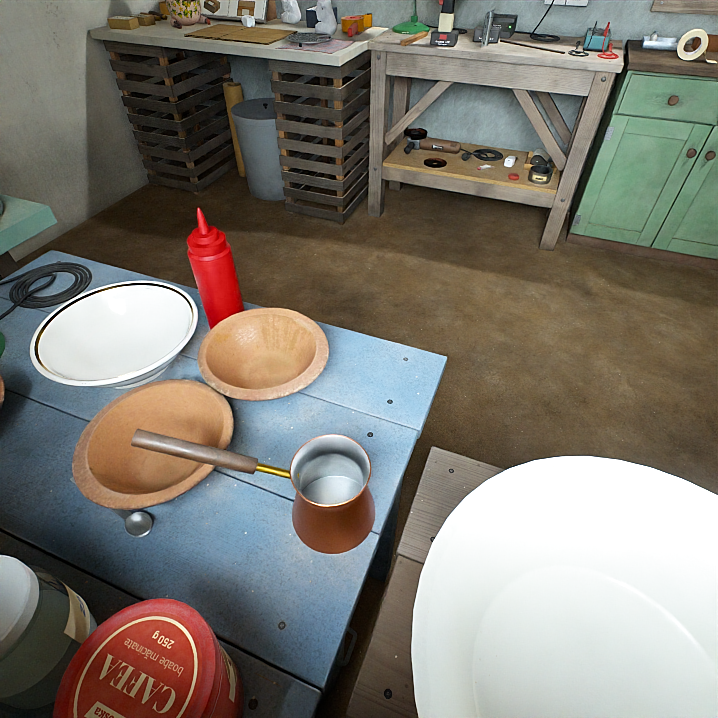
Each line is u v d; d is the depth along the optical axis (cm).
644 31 196.2
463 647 42.6
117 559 46.6
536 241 233.3
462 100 239.1
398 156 234.5
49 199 225.2
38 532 48.6
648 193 200.3
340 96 200.0
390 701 42.5
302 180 234.7
